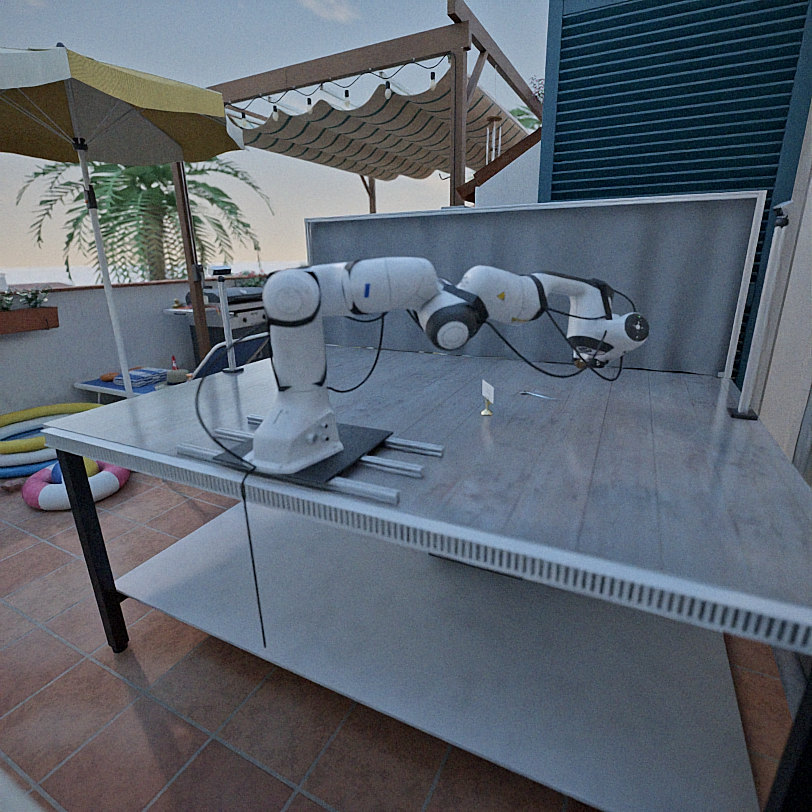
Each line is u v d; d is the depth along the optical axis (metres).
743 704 1.327
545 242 1.807
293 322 0.866
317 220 2.186
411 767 1.183
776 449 1.046
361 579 1.534
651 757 0.971
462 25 2.366
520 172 2.001
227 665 1.493
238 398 1.508
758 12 1.481
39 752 1.229
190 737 1.266
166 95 2.142
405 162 4.846
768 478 0.914
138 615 1.710
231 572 1.579
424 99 2.760
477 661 1.214
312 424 0.970
